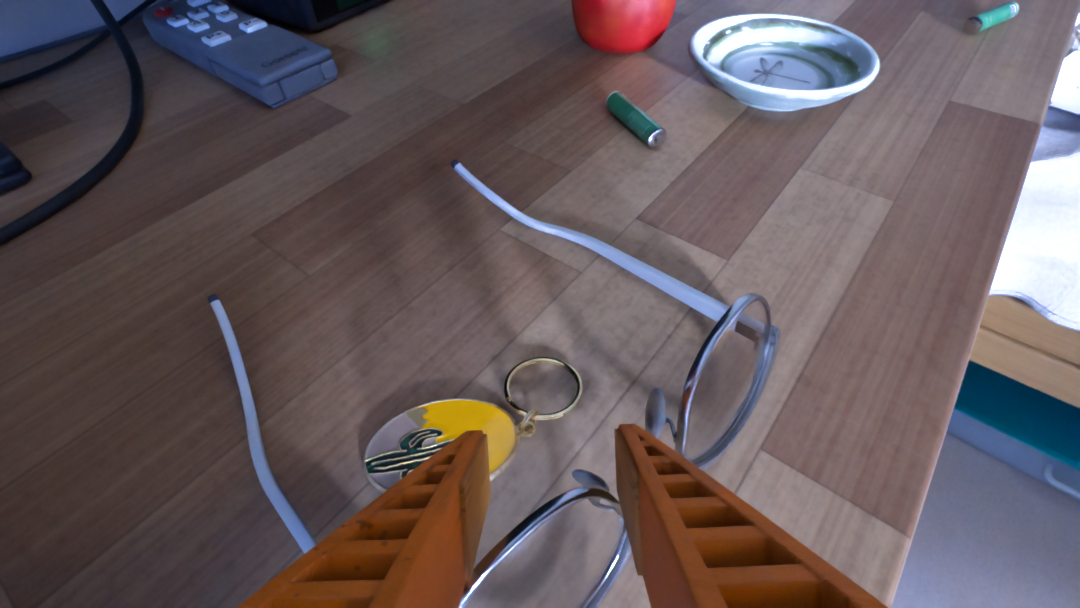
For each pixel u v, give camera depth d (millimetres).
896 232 224
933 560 1043
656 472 96
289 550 146
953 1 385
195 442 168
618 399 175
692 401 135
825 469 157
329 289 211
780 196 242
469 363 186
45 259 228
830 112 289
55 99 323
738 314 141
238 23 345
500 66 334
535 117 292
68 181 266
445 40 362
